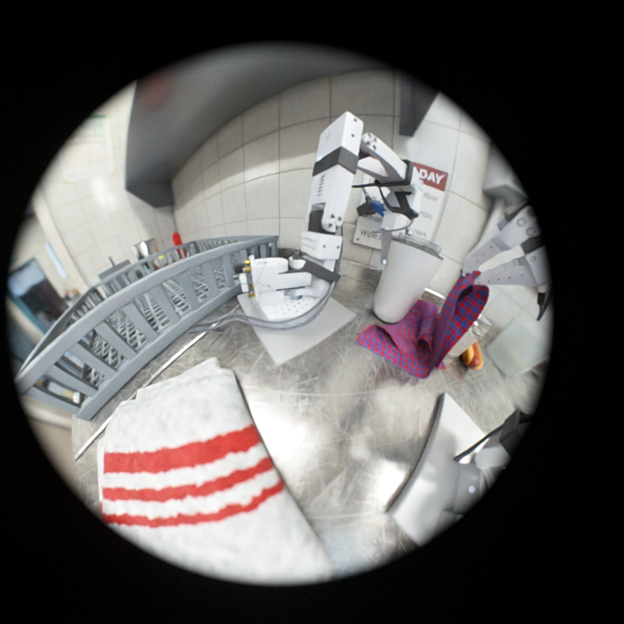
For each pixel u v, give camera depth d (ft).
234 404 0.257
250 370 0.400
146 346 0.355
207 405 0.227
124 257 1.410
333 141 0.173
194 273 0.965
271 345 0.451
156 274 0.328
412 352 0.394
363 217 0.710
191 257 0.435
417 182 0.213
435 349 0.289
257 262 0.468
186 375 0.304
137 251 1.126
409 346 0.423
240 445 0.174
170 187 1.445
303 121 0.346
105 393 0.173
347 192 0.271
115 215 0.880
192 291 0.503
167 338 0.438
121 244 1.249
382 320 0.589
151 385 0.287
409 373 0.332
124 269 0.807
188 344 0.471
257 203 1.085
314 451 0.204
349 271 1.015
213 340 0.496
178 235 1.696
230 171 0.914
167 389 0.240
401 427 0.197
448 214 0.287
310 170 0.658
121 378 0.246
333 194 0.274
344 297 0.767
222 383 0.292
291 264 0.487
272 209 1.063
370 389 0.321
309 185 0.755
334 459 0.180
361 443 0.198
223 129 0.515
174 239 1.683
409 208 0.323
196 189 1.270
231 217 1.357
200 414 0.204
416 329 0.484
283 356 0.415
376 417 0.246
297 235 1.125
